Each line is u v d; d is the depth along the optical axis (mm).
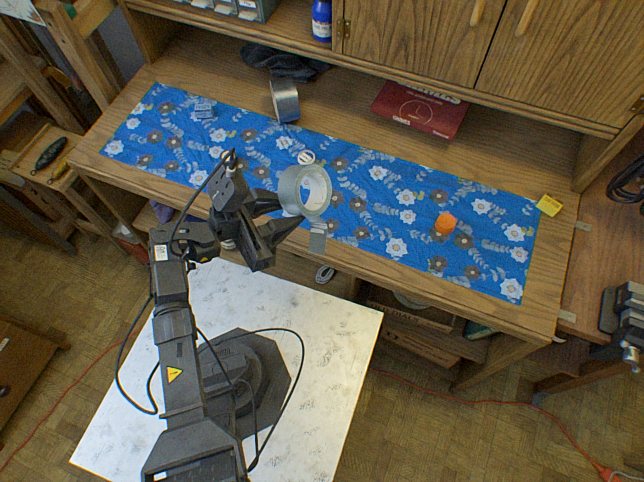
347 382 856
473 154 957
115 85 1419
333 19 787
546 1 619
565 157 946
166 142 998
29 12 818
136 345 902
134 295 1558
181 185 944
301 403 841
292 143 985
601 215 901
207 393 680
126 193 1188
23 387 1309
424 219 885
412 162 952
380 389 1387
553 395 1363
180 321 522
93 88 1039
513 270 830
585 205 913
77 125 1313
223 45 1142
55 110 1229
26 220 1428
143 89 1078
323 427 820
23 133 1487
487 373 1070
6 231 1695
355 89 1056
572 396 1360
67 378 1433
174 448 452
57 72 987
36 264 1626
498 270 831
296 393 849
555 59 685
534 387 1366
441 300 809
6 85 1212
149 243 570
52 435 1355
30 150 1287
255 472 789
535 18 645
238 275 966
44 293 1572
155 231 570
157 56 1122
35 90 1173
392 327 1129
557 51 673
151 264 523
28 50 1255
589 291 828
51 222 1555
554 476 1263
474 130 988
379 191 920
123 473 795
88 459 807
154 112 1041
